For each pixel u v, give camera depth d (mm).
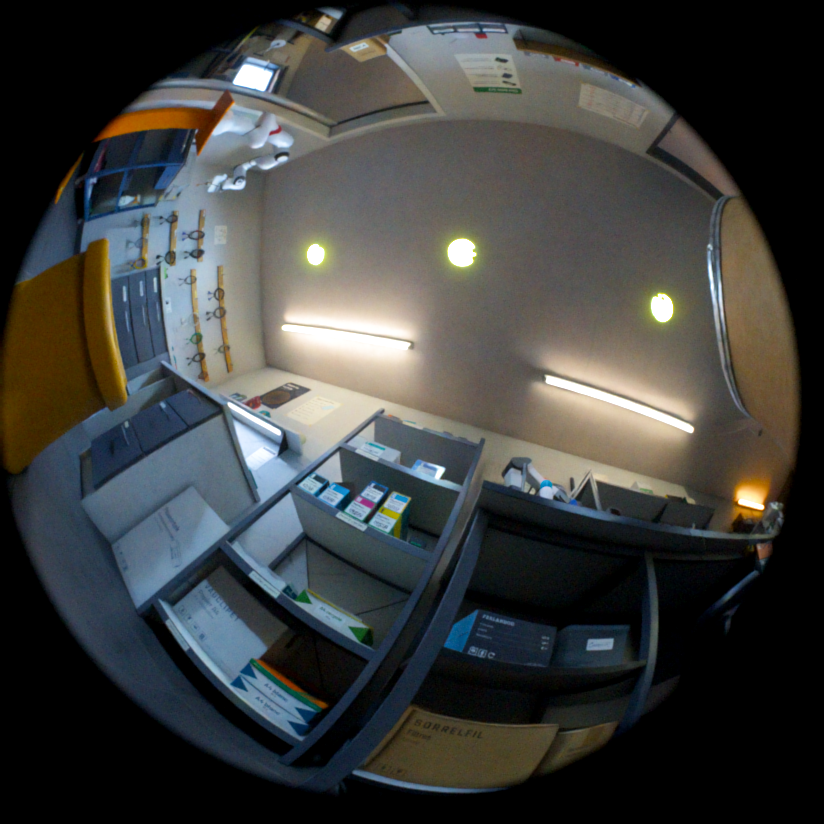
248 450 1511
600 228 985
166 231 1207
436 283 1680
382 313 1967
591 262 1125
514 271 1405
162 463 638
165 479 652
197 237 1541
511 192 1160
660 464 1271
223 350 2318
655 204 633
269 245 2196
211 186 964
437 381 1990
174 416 781
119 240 795
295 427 1812
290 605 463
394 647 604
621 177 688
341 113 1212
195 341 1965
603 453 1536
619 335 1209
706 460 959
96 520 326
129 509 484
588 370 1410
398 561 739
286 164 1677
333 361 2398
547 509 513
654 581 280
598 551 438
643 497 967
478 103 726
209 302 1974
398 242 1661
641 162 495
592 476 1100
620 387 1321
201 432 797
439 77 511
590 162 758
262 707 178
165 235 1219
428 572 599
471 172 1197
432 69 438
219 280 1969
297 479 885
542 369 1575
